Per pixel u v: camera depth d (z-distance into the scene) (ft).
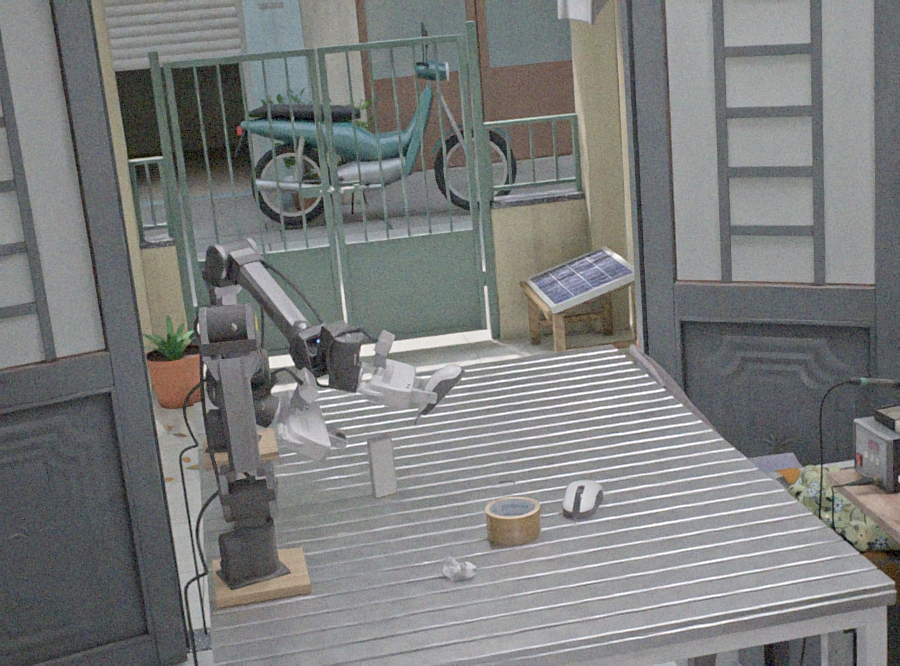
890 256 11.047
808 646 9.051
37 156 10.748
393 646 6.539
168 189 19.726
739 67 11.199
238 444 7.033
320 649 6.570
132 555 11.739
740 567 7.035
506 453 8.864
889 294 11.136
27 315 10.974
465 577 7.148
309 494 8.468
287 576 7.238
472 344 20.983
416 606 6.915
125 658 11.841
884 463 8.323
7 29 10.461
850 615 6.764
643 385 9.982
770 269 11.567
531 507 7.693
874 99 10.831
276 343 20.630
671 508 7.825
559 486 8.263
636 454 8.660
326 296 20.580
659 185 11.654
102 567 11.645
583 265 20.107
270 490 7.109
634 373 10.234
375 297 20.714
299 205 33.061
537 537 7.574
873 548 8.832
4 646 11.426
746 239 11.578
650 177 11.666
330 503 8.302
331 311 20.652
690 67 11.360
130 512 11.576
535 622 6.652
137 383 11.372
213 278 8.714
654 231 11.787
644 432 9.025
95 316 11.202
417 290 20.799
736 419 12.031
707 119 11.425
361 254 20.510
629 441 8.889
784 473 10.186
